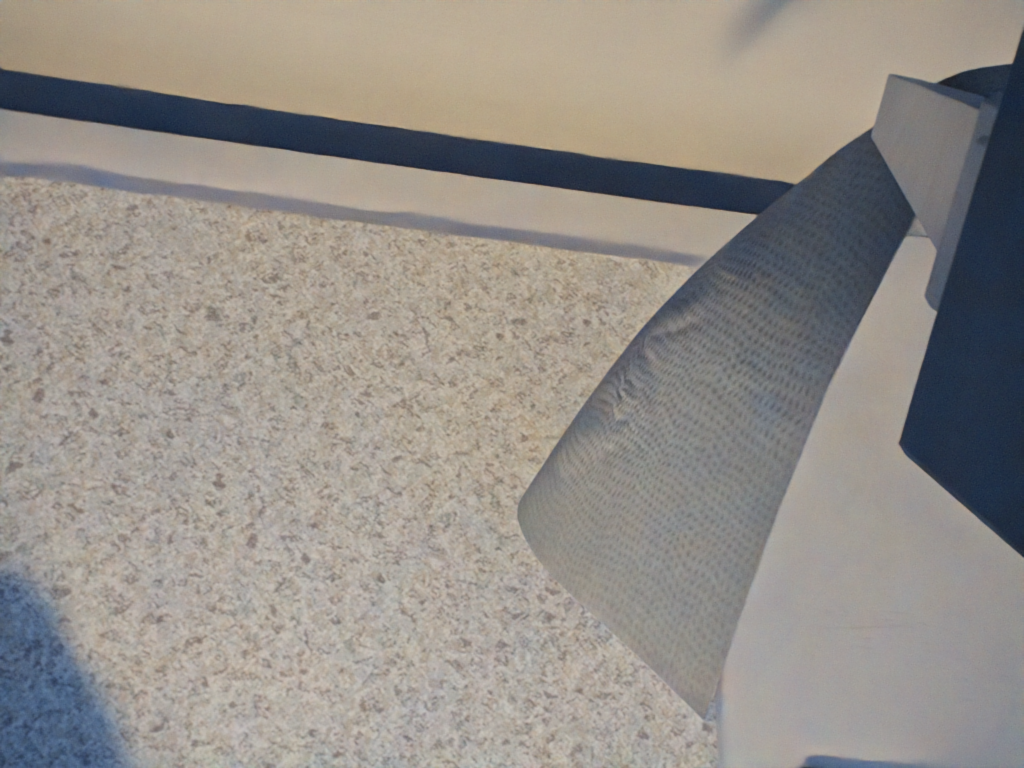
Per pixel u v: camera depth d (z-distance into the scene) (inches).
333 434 25.84
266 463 25.46
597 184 29.82
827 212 15.27
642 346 17.73
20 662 23.71
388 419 26.10
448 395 26.45
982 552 27.43
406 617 25.02
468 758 24.45
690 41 26.70
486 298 27.20
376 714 24.41
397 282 26.99
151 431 25.29
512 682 24.98
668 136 28.68
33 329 25.51
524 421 26.54
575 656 25.32
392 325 26.70
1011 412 9.82
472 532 25.70
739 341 15.90
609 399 17.99
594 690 25.18
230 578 24.71
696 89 27.66
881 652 26.45
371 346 26.49
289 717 24.16
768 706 25.76
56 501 24.63
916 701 26.26
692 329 16.66
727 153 29.05
